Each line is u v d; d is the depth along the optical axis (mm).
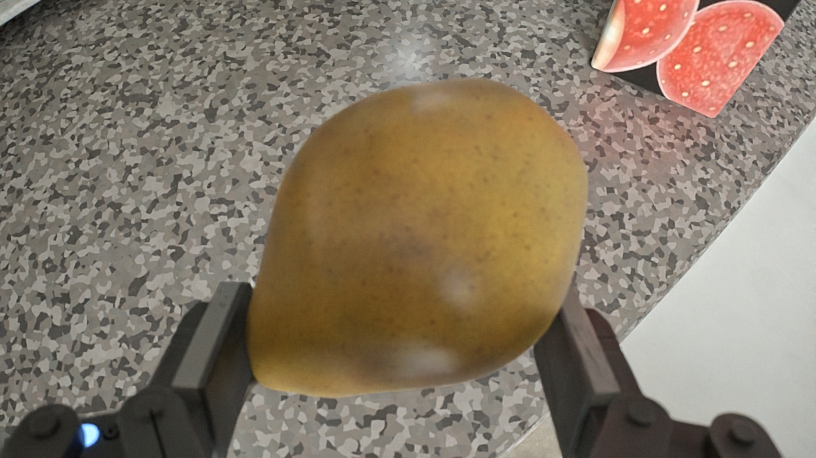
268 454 174
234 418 113
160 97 239
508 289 93
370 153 93
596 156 233
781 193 500
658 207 223
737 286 626
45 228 207
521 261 93
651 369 906
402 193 90
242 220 212
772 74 265
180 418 87
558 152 102
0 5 244
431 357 96
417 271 90
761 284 590
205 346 105
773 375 650
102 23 261
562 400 112
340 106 240
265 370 114
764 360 652
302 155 103
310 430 178
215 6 267
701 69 227
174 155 225
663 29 220
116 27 260
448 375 102
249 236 210
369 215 90
